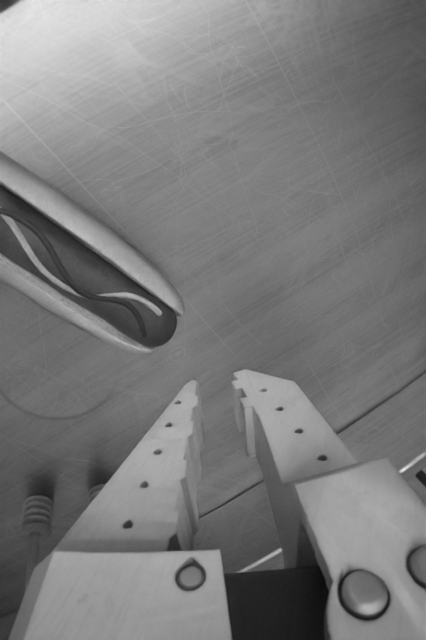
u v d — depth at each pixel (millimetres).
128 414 226
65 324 192
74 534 61
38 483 228
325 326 242
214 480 271
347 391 273
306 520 51
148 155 171
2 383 194
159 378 222
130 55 151
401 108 196
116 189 173
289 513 63
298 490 55
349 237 220
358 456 263
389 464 56
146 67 154
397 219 225
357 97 186
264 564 235
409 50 182
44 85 146
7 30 132
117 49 148
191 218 189
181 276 200
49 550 256
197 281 204
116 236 161
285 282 220
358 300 241
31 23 134
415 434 254
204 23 153
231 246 201
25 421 208
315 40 168
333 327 244
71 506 243
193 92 165
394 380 285
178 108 166
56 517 244
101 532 62
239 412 106
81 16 138
